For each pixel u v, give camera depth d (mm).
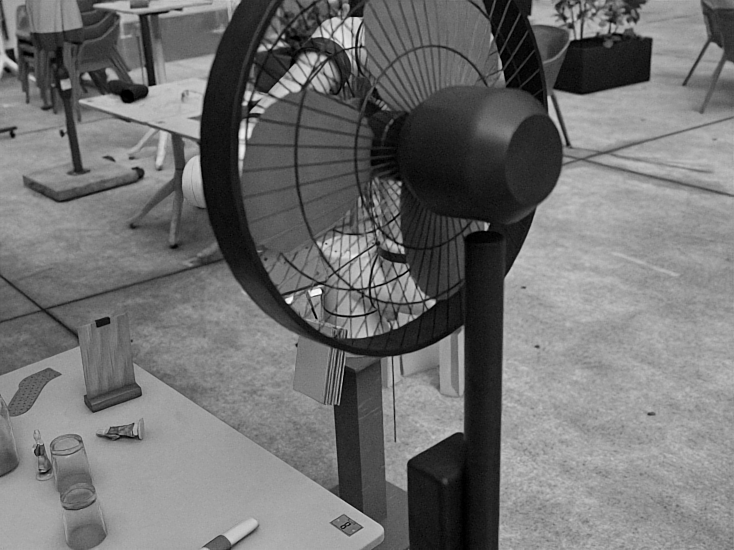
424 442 3134
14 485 1816
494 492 1090
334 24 2078
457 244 1135
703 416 3208
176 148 5011
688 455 2999
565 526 2700
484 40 1083
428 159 908
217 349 3826
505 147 864
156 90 5131
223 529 1667
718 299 4067
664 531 2660
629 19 8120
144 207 5173
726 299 4064
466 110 887
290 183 950
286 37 6482
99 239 5092
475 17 1072
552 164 913
